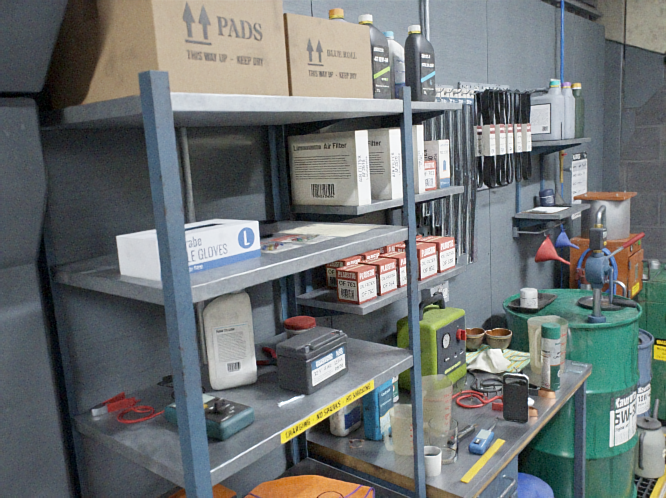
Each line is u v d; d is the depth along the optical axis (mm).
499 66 2827
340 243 1250
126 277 1035
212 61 992
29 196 996
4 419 1068
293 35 1175
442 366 2093
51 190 1226
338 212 1619
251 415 1140
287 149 1754
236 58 1034
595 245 2358
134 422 1185
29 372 1097
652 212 4083
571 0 3541
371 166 1733
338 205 1631
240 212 1628
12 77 909
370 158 1730
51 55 928
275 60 1111
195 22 960
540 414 1918
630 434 2538
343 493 1594
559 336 2047
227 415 1115
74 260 1274
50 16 870
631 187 4140
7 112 951
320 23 1227
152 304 1430
